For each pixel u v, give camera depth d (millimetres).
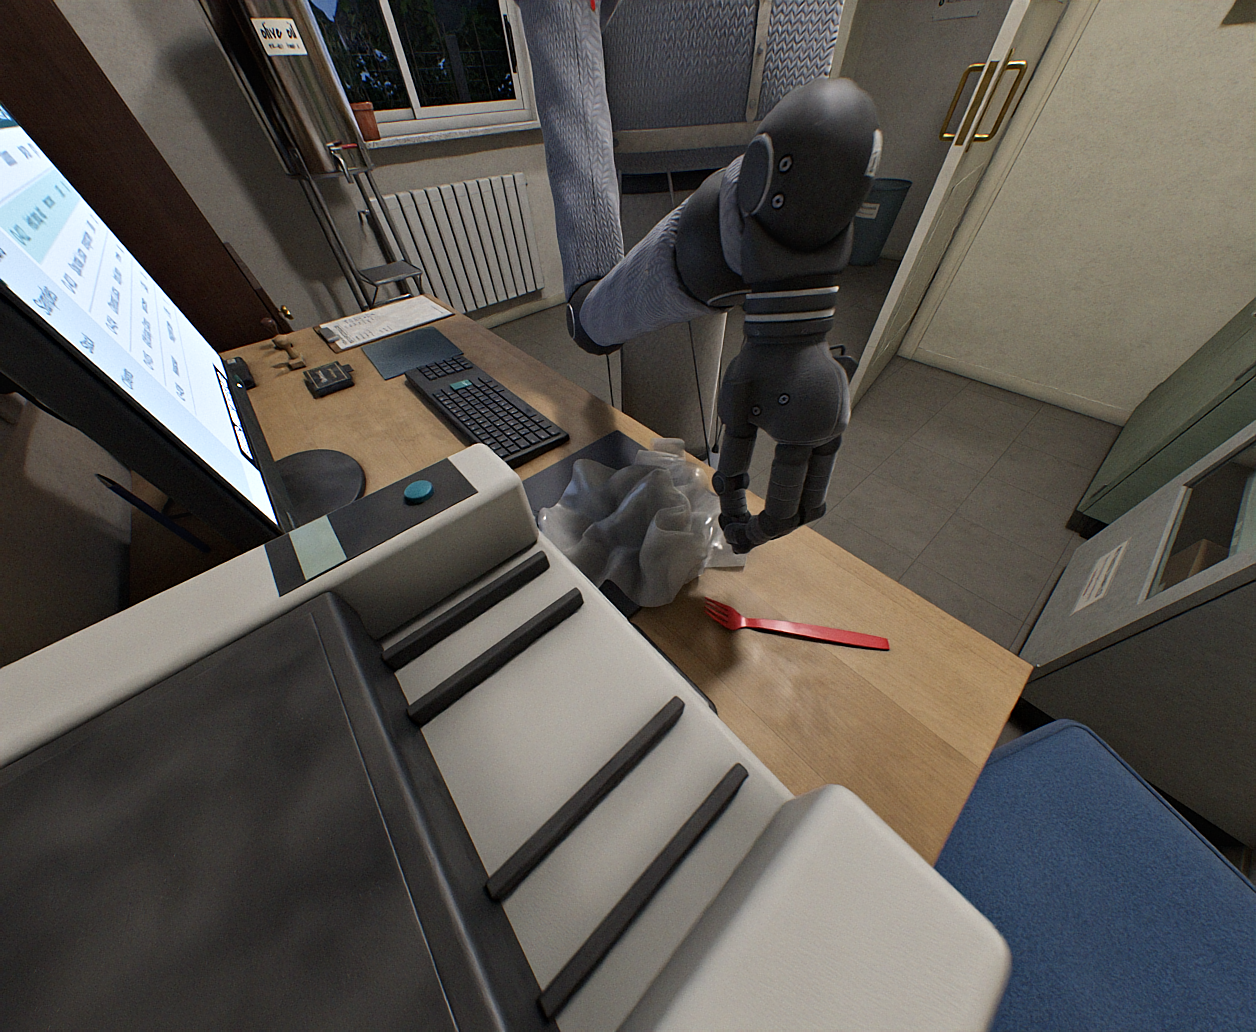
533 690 242
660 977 149
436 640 263
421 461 655
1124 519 1097
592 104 550
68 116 723
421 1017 114
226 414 464
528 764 215
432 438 697
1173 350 1576
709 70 576
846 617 436
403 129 2036
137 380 299
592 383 2255
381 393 810
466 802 205
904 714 369
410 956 122
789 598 455
